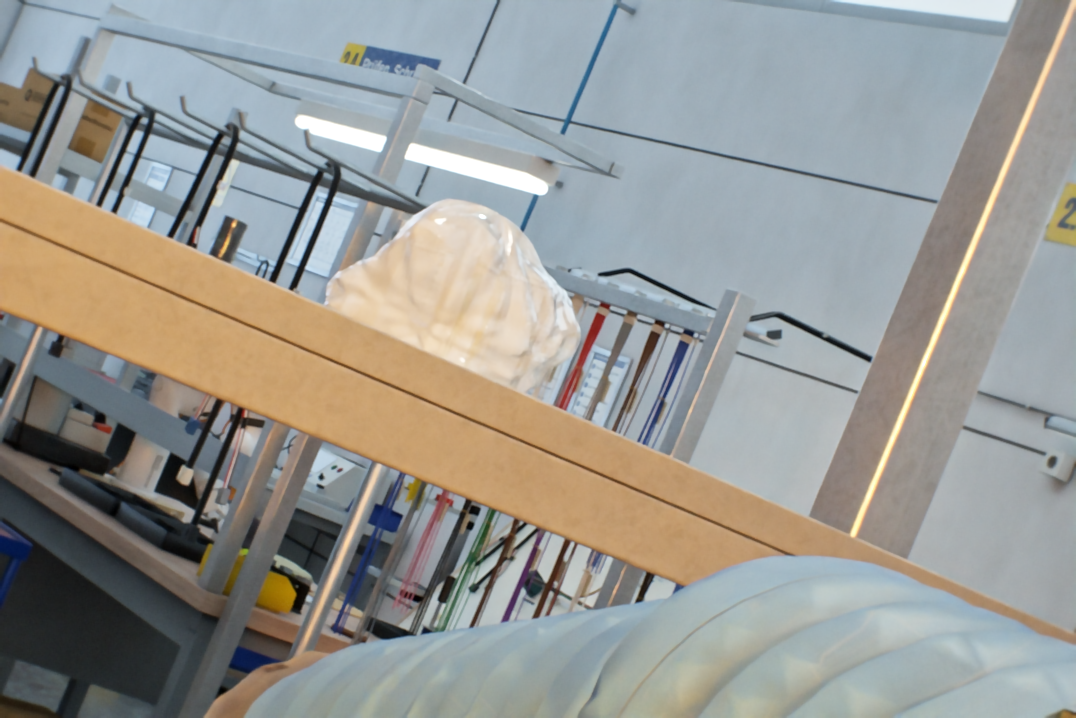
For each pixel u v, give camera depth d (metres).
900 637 0.407
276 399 0.851
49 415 6.640
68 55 14.531
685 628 0.434
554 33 10.432
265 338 0.846
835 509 1.321
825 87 8.882
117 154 4.966
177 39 6.360
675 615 0.439
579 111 10.078
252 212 12.021
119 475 6.630
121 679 6.637
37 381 6.620
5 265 0.799
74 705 7.052
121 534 5.663
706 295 9.006
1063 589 7.212
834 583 0.432
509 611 4.816
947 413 1.320
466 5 11.091
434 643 0.586
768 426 8.486
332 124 6.648
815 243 8.626
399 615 9.841
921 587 0.437
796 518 0.963
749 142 9.120
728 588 0.440
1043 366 7.579
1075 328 7.529
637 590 7.996
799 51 9.073
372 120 6.455
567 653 0.492
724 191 9.136
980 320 1.320
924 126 8.390
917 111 8.445
